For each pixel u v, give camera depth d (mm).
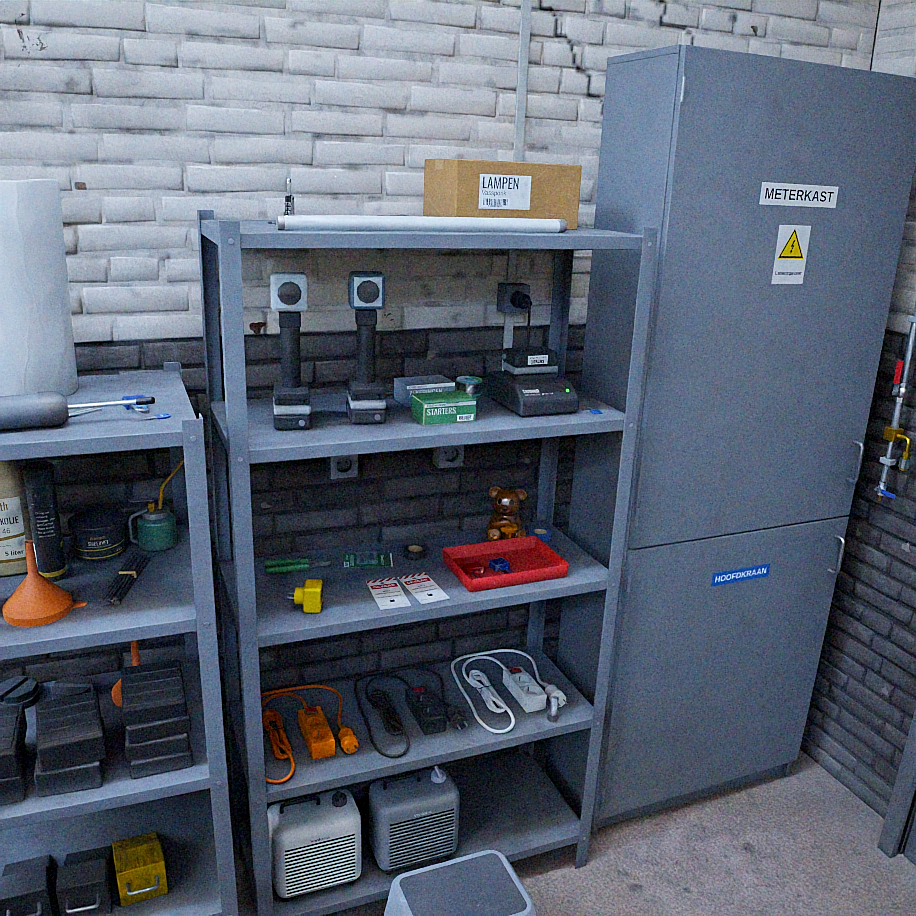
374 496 2150
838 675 2646
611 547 1993
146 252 1768
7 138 1602
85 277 1735
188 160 1742
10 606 1491
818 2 2199
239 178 1790
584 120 2050
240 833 2226
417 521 2224
